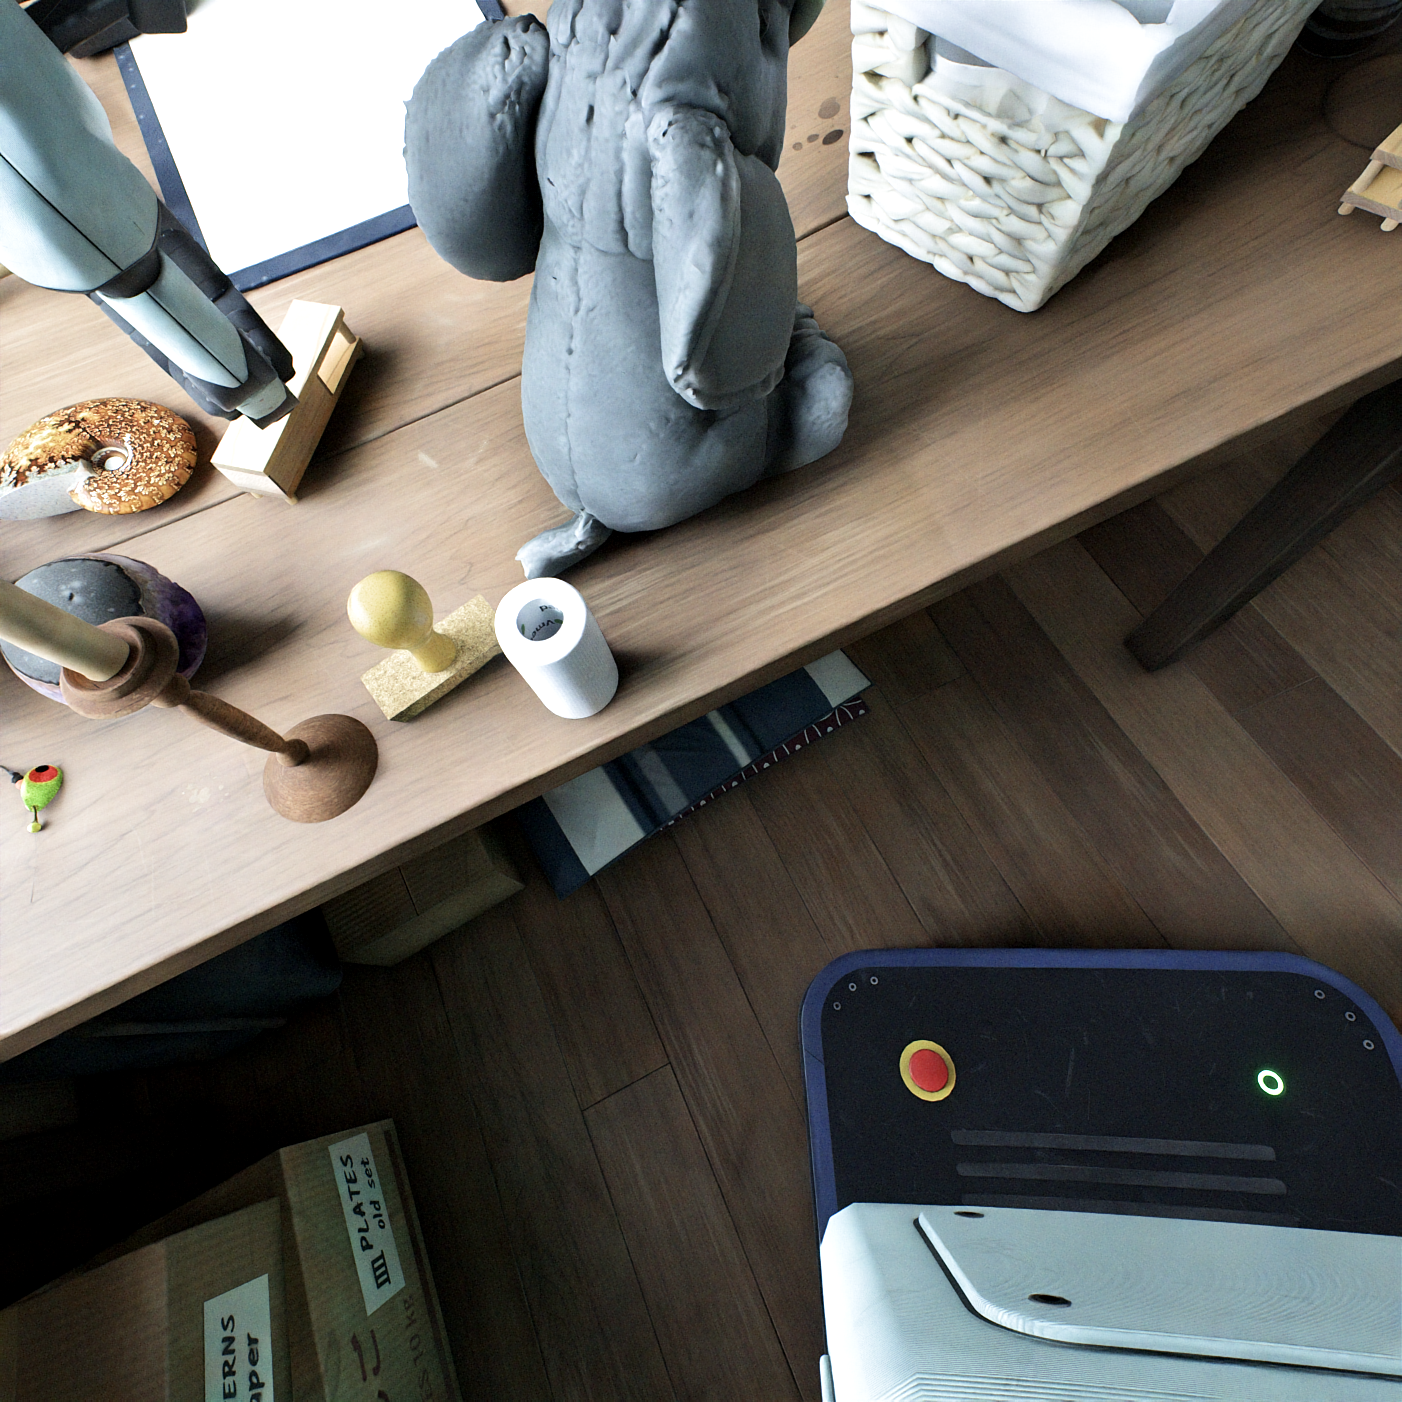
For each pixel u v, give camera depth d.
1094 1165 0.728
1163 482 0.459
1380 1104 0.725
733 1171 0.985
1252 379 0.456
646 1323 0.947
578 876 1.028
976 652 1.179
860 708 1.128
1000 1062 0.761
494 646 0.431
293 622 0.474
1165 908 1.033
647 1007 1.059
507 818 1.172
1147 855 1.057
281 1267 0.788
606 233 0.333
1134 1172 0.723
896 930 1.056
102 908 0.426
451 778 0.428
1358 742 1.080
